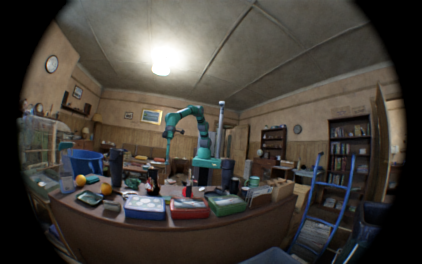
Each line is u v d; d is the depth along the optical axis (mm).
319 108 1856
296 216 659
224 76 2522
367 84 667
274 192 592
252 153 3959
